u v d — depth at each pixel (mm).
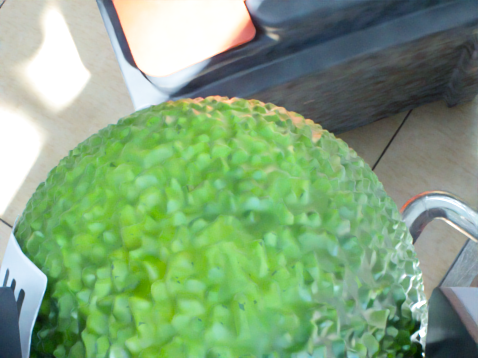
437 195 304
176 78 617
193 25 585
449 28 607
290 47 616
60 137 1135
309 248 95
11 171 1151
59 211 111
